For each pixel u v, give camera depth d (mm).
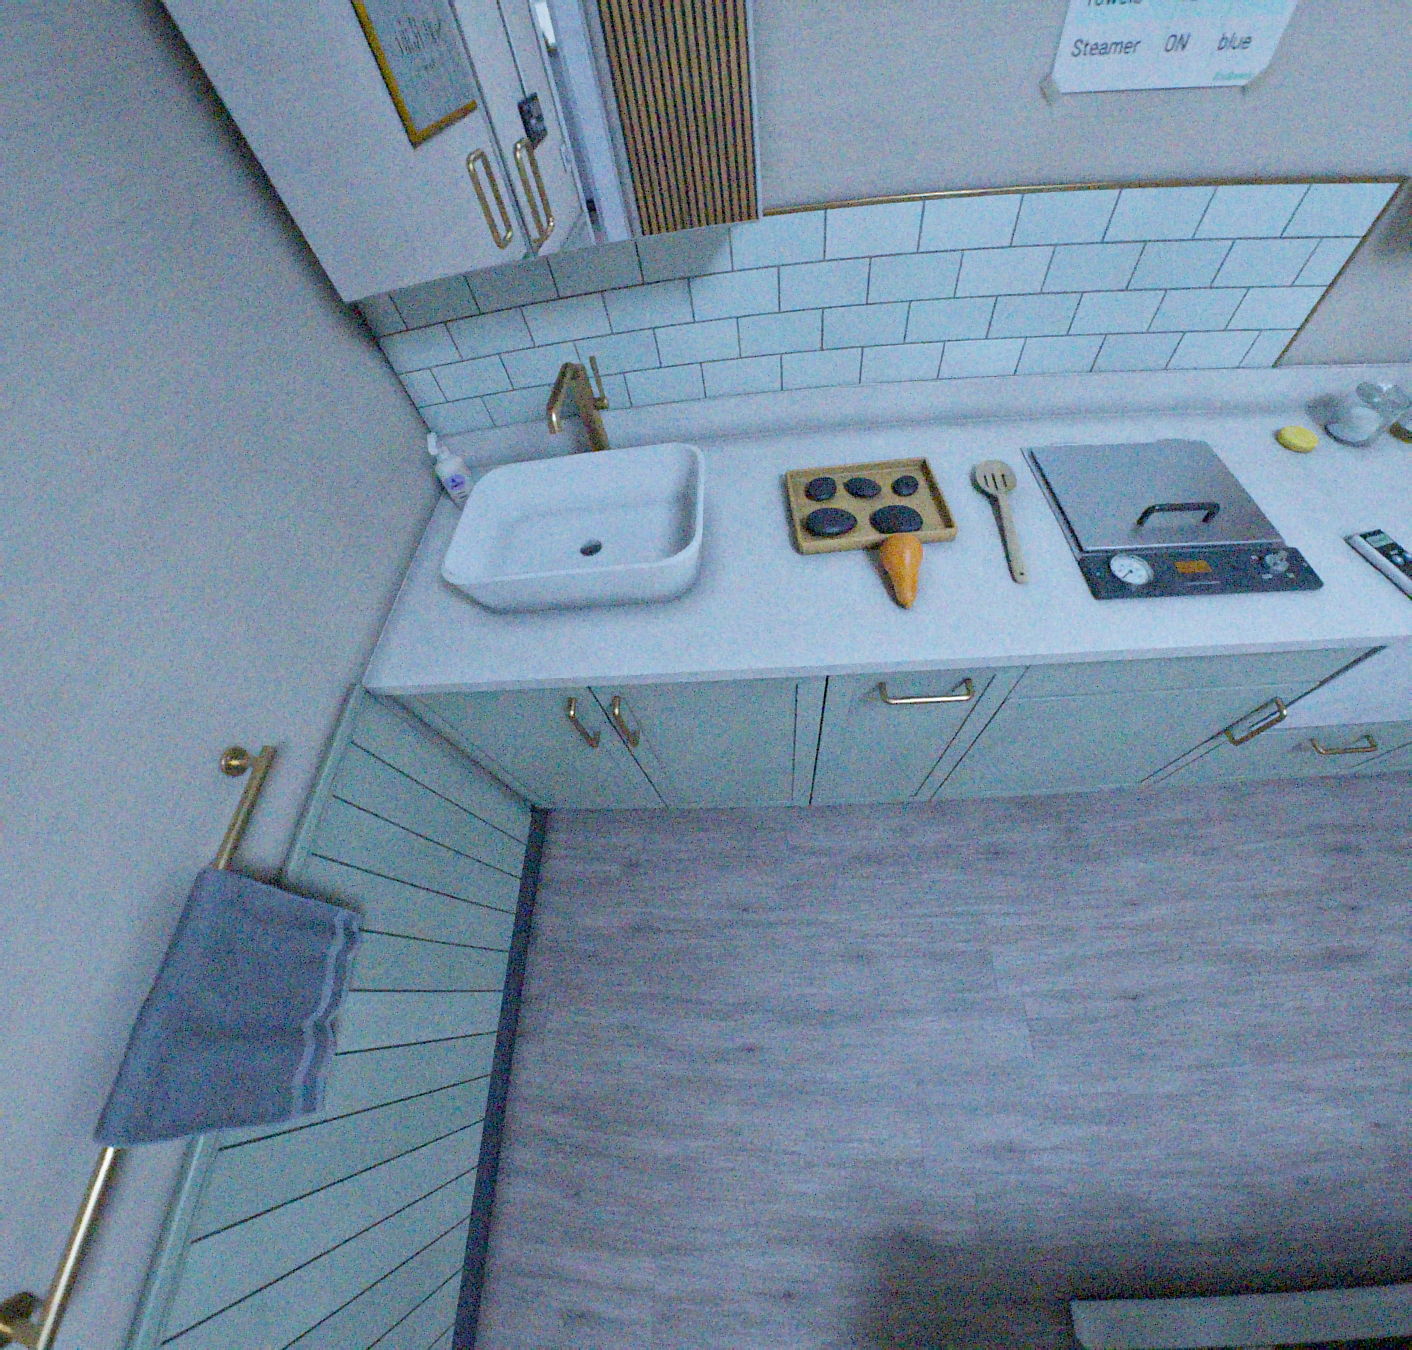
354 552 875
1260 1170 919
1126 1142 991
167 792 548
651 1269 997
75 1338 382
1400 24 492
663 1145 1123
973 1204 982
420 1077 914
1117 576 754
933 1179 1018
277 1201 601
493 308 877
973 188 705
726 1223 1028
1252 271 746
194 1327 476
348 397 857
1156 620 730
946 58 584
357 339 874
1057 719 947
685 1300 962
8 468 411
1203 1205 909
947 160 679
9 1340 338
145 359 529
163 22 511
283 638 725
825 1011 1232
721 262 812
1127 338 865
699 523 802
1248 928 1160
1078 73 580
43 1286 370
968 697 802
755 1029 1232
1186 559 760
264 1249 571
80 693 468
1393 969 1050
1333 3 489
